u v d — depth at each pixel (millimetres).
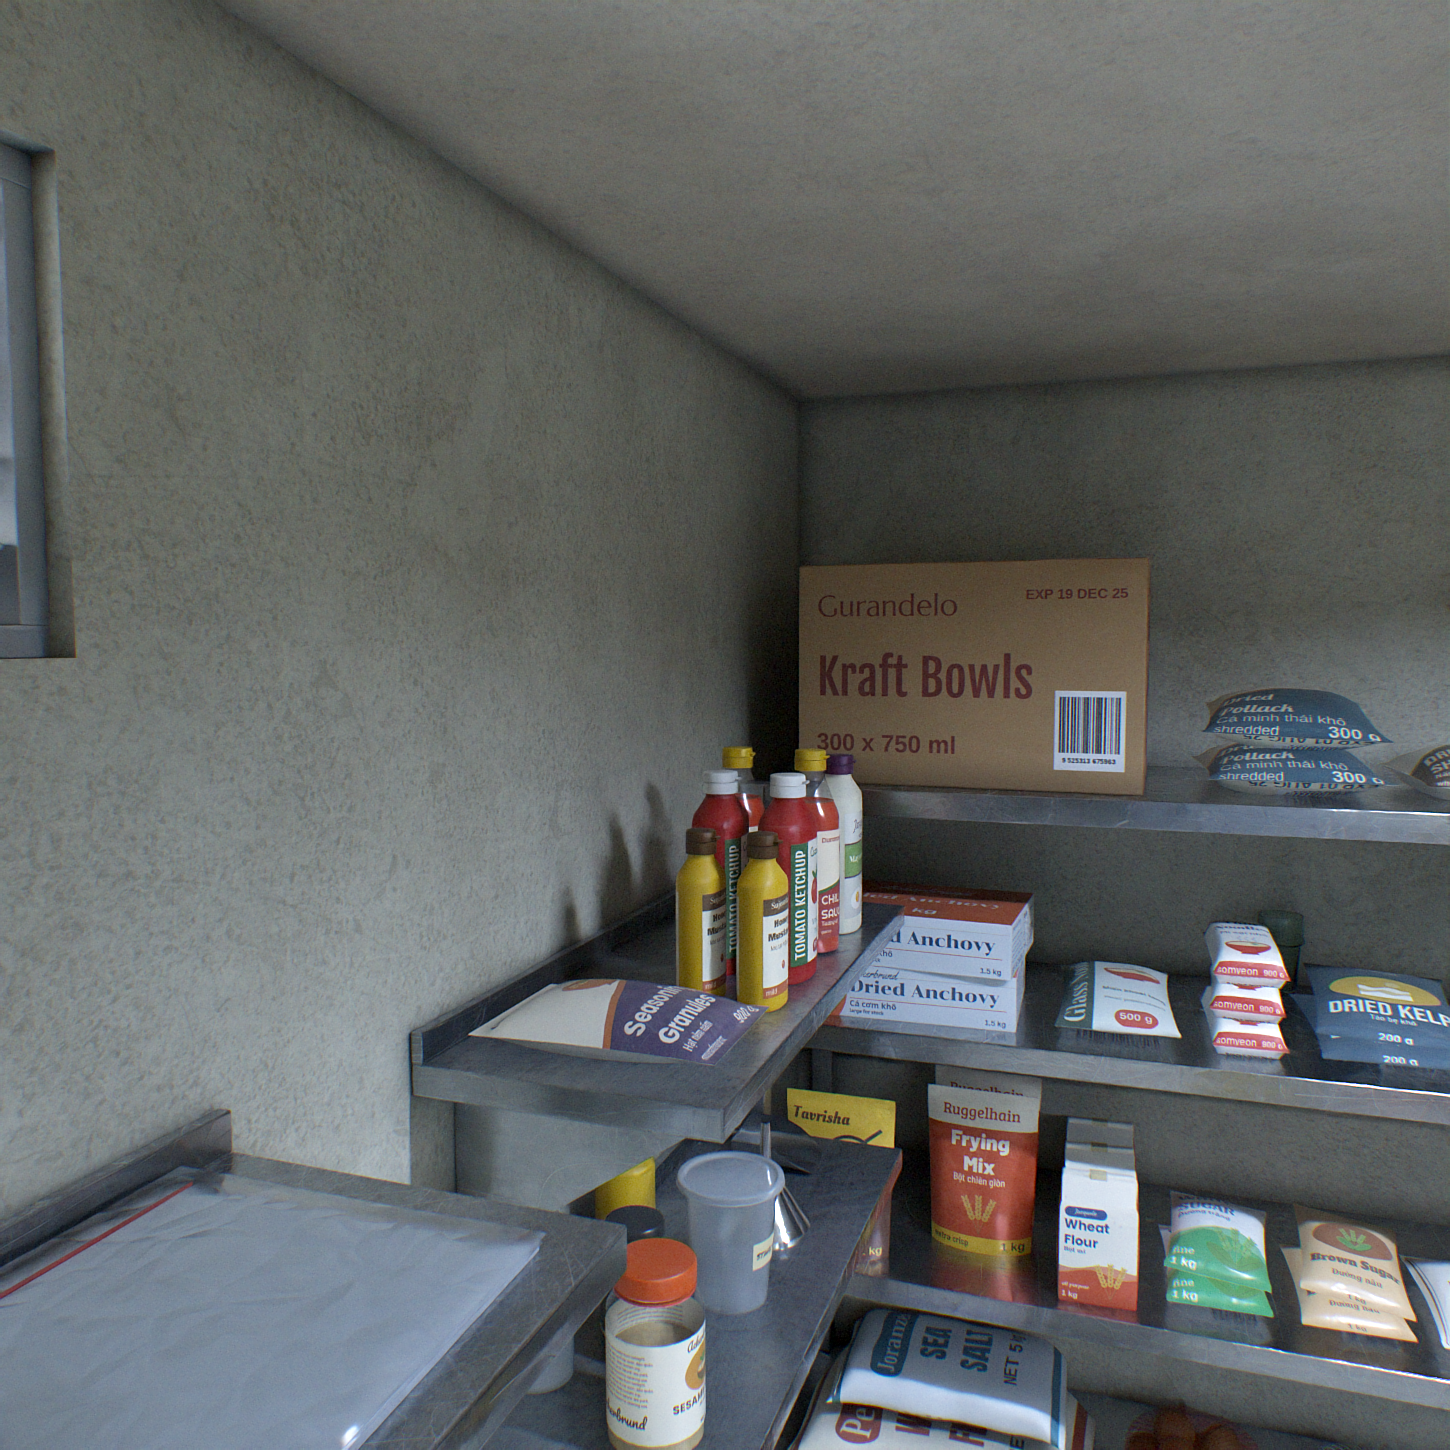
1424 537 1847
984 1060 1673
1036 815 1624
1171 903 2015
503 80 916
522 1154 1092
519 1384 593
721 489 1782
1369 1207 1943
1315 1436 1997
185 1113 799
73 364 701
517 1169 1095
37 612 705
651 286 1457
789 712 2155
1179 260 1359
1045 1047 1652
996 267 1384
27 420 695
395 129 994
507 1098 1013
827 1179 1595
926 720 1718
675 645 1621
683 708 1655
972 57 881
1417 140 1028
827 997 1256
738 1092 981
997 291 1481
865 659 1744
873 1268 1776
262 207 848
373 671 984
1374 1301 1573
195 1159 790
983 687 1685
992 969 1704
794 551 2162
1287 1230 1884
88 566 715
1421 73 905
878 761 1748
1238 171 1098
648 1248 1093
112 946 738
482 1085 1020
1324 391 1880
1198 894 2000
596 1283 677
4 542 695
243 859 846
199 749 803
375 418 979
